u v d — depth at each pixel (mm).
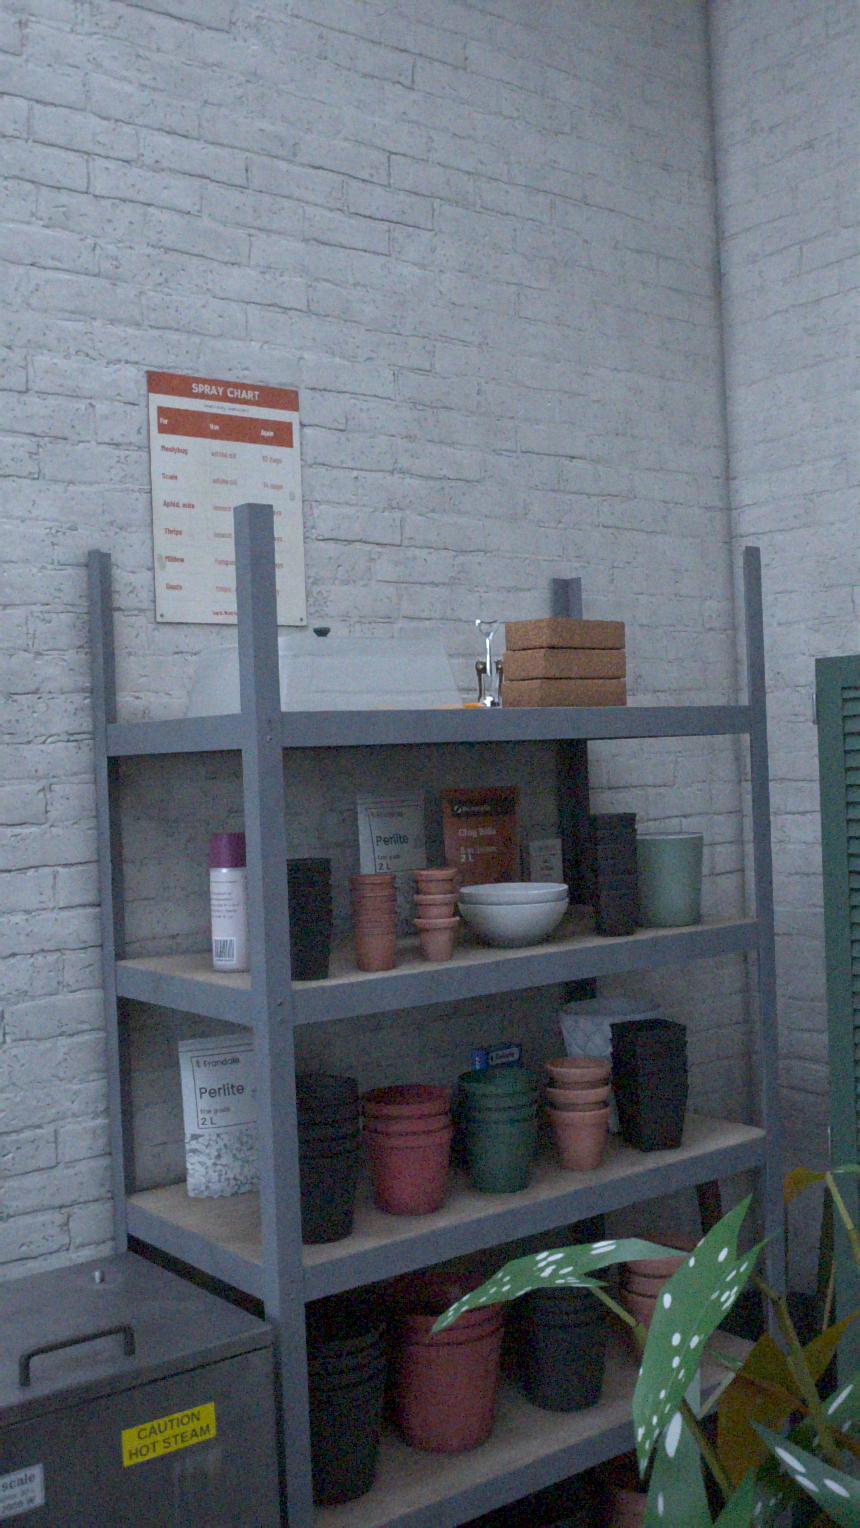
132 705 2462
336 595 2715
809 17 3159
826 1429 664
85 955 2401
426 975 2184
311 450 2689
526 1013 2974
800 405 3217
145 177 2495
